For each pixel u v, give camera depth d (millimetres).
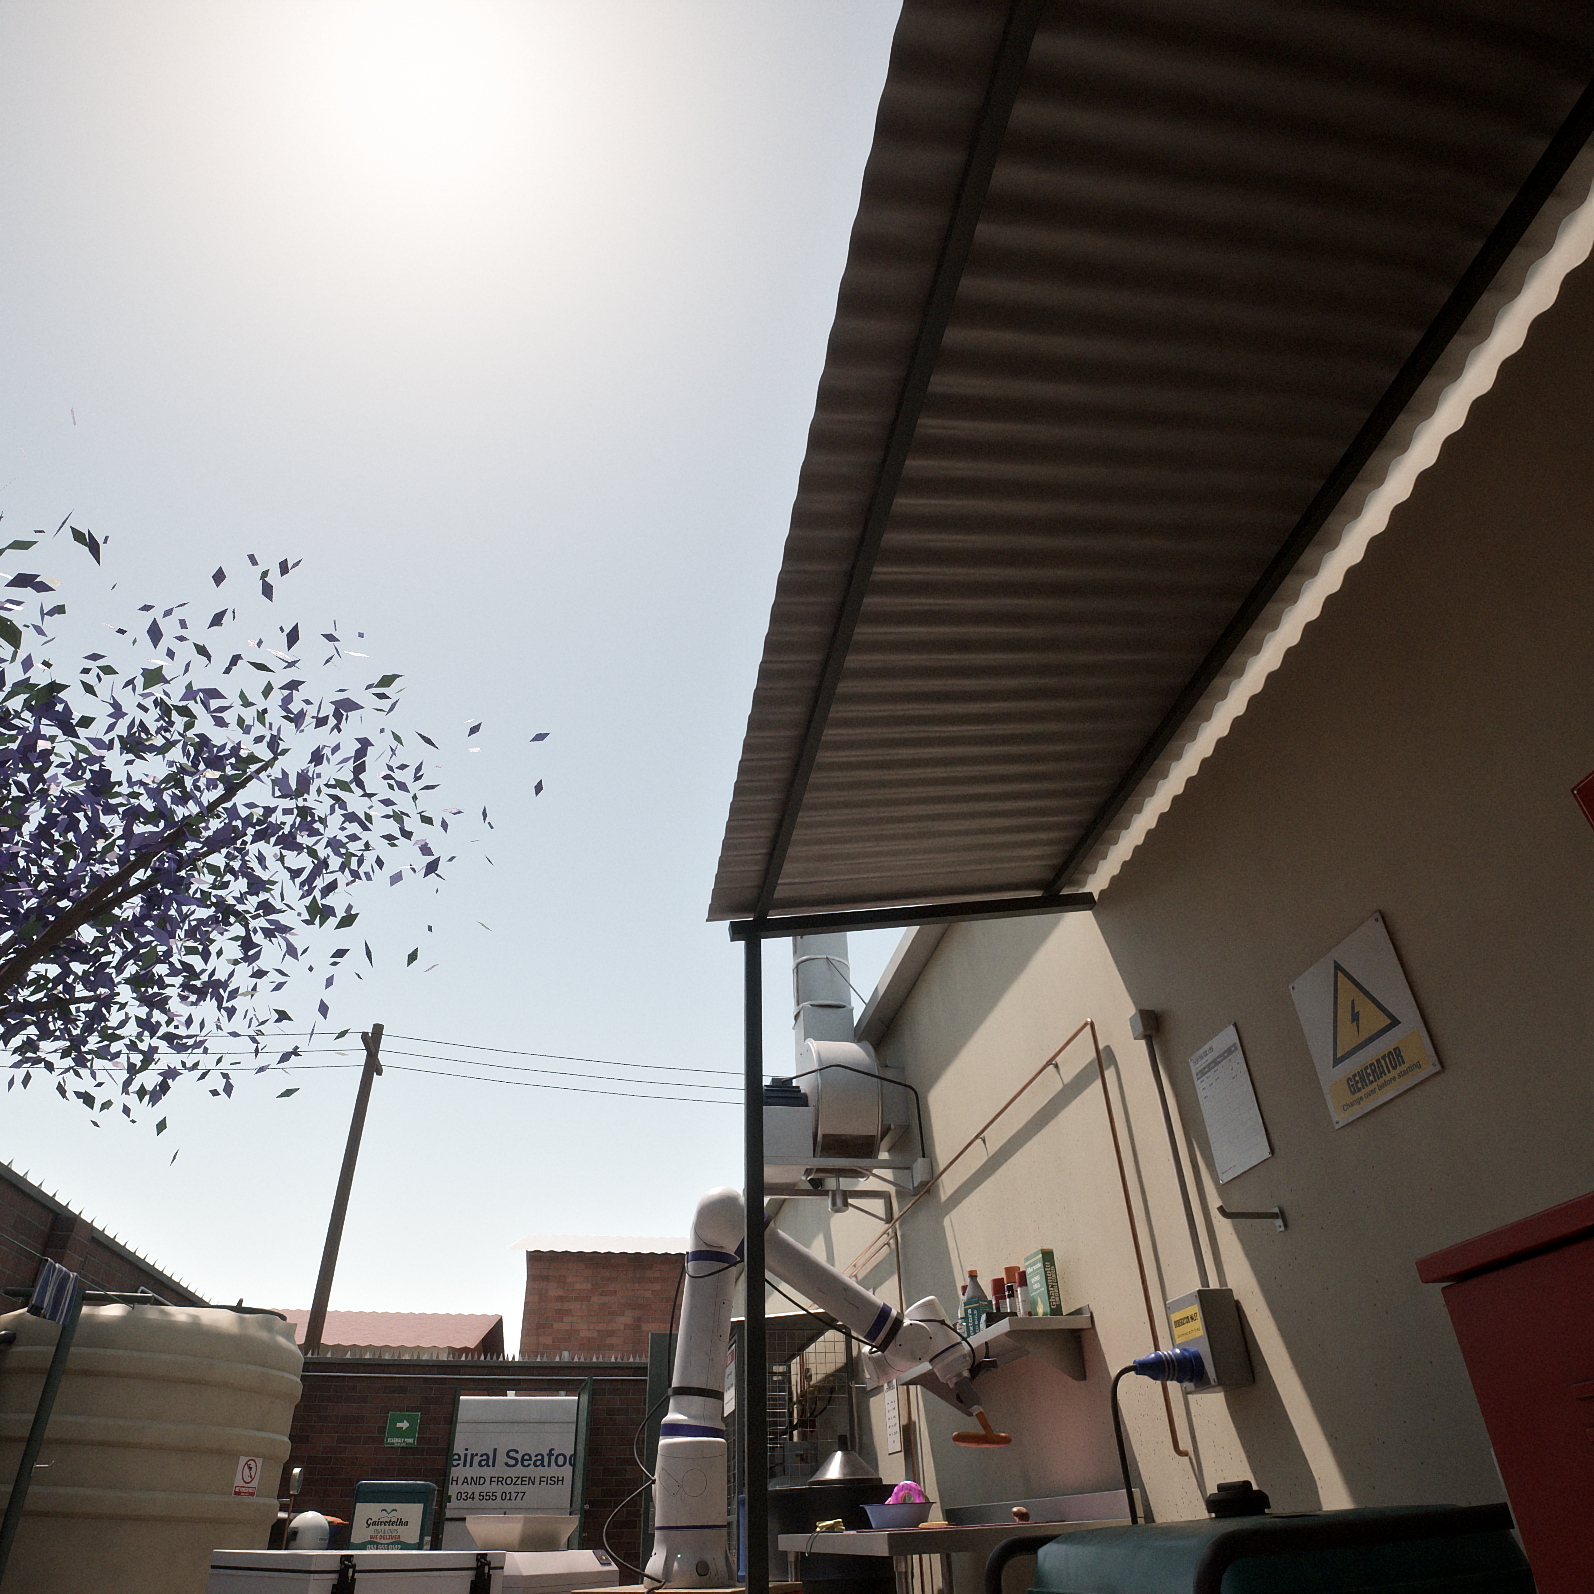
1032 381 1550
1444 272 1520
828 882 2720
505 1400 10825
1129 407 1641
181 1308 4141
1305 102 1282
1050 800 2566
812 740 2123
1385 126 1328
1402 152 1350
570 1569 3768
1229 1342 2063
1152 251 1414
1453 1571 1096
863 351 1467
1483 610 1631
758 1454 1975
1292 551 1927
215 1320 4133
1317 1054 1939
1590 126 1317
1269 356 1589
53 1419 3637
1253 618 2068
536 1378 9571
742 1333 5102
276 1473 4216
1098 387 1581
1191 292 1474
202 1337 4024
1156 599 2018
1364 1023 1820
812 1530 3601
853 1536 2450
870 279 1380
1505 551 1593
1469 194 1426
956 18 1126
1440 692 1713
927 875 2792
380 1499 6012
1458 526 1696
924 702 2150
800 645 1948
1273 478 1808
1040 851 2808
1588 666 1429
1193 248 1414
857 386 1519
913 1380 3542
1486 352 1652
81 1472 3581
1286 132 1301
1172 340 1536
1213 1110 2270
